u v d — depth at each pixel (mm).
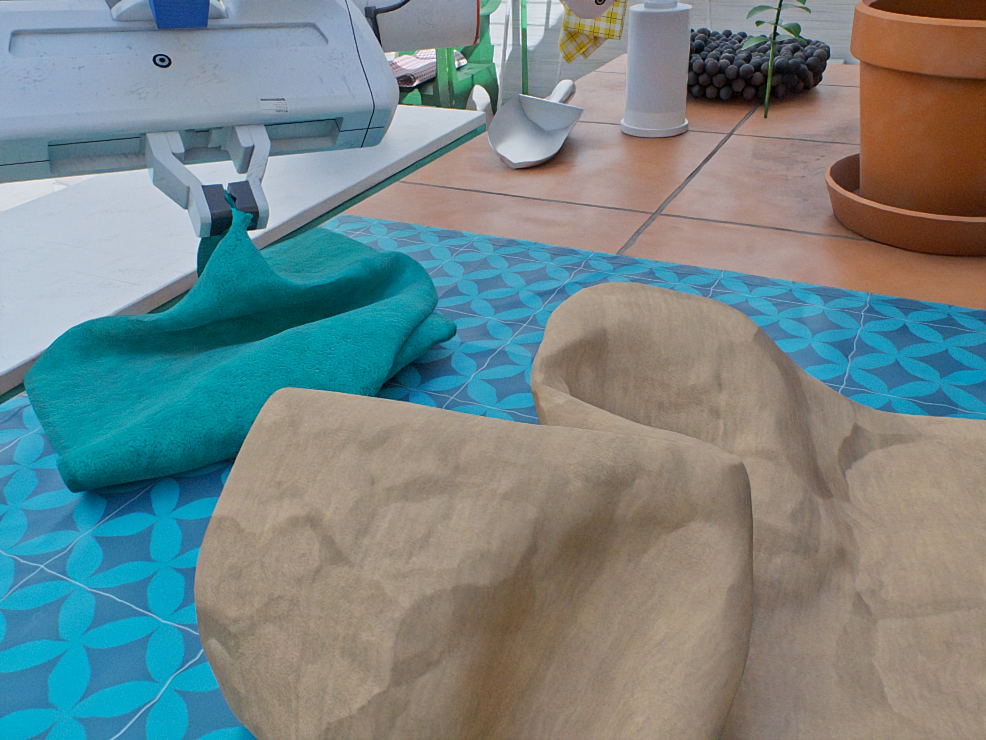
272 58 418
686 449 214
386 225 559
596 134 727
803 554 263
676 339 307
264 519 222
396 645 190
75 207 939
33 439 360
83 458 313
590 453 209
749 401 294
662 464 208
